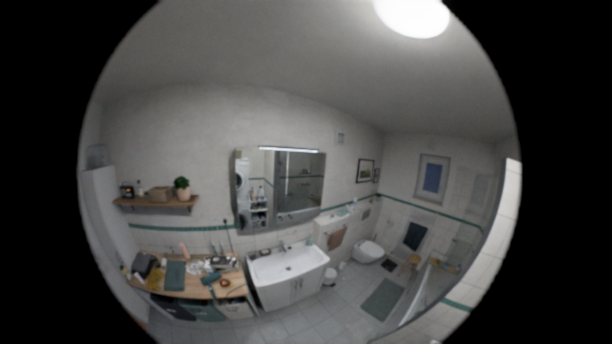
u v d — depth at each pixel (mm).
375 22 177
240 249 1060
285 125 1098
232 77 693
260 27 279
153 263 401
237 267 794
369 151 1858
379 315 663
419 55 228
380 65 450
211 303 574
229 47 373
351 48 389
